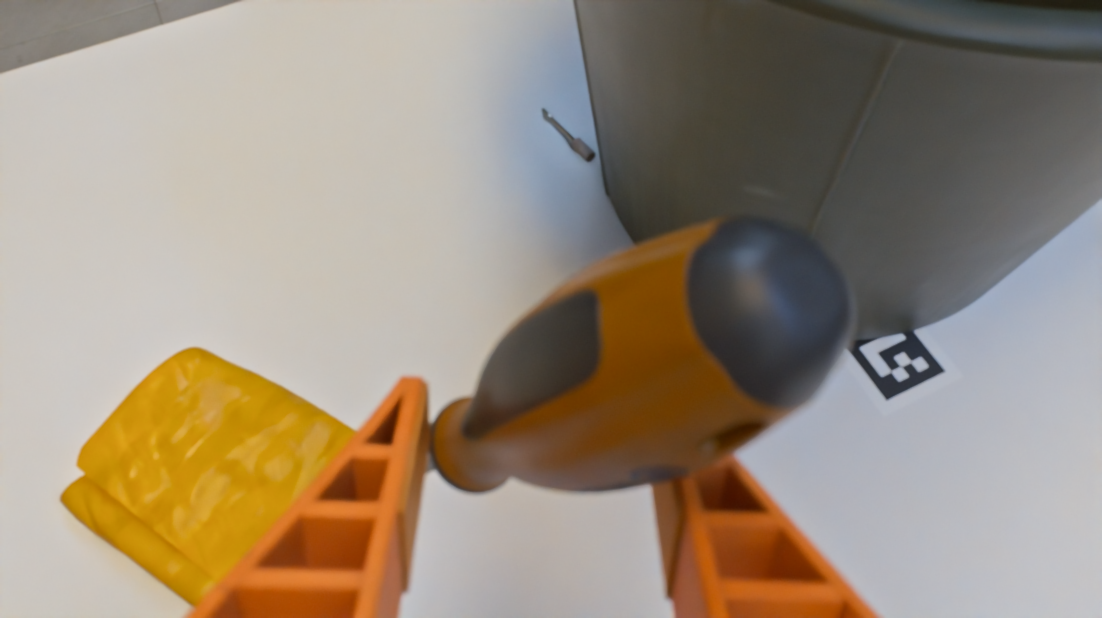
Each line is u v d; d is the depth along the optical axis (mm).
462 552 374
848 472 386
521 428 125
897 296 364
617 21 301
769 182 307
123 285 447
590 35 341
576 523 379
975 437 392
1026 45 191
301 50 525
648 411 108
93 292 446
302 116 500
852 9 197
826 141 274
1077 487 380
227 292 443
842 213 307
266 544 123
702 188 336
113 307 441
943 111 247
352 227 460
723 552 133
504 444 133
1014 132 253
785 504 380
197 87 513
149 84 516
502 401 128
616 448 114
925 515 376
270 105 504
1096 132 257
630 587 365
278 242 457
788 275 98
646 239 420
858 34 229
